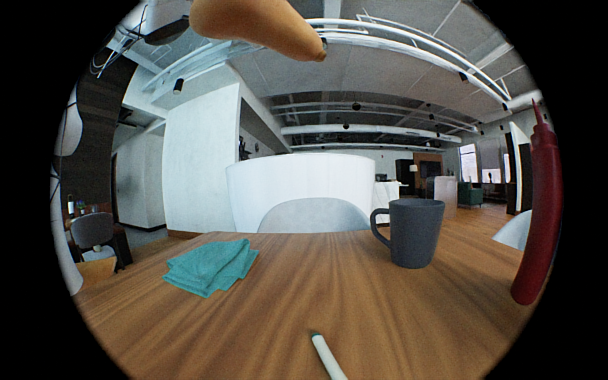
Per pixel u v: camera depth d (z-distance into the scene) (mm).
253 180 946
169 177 2228
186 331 73
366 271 188
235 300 134
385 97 3835
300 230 800
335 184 937
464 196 3072
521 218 133
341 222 784
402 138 7765
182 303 108
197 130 2125
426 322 76
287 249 285
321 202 826
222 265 181
